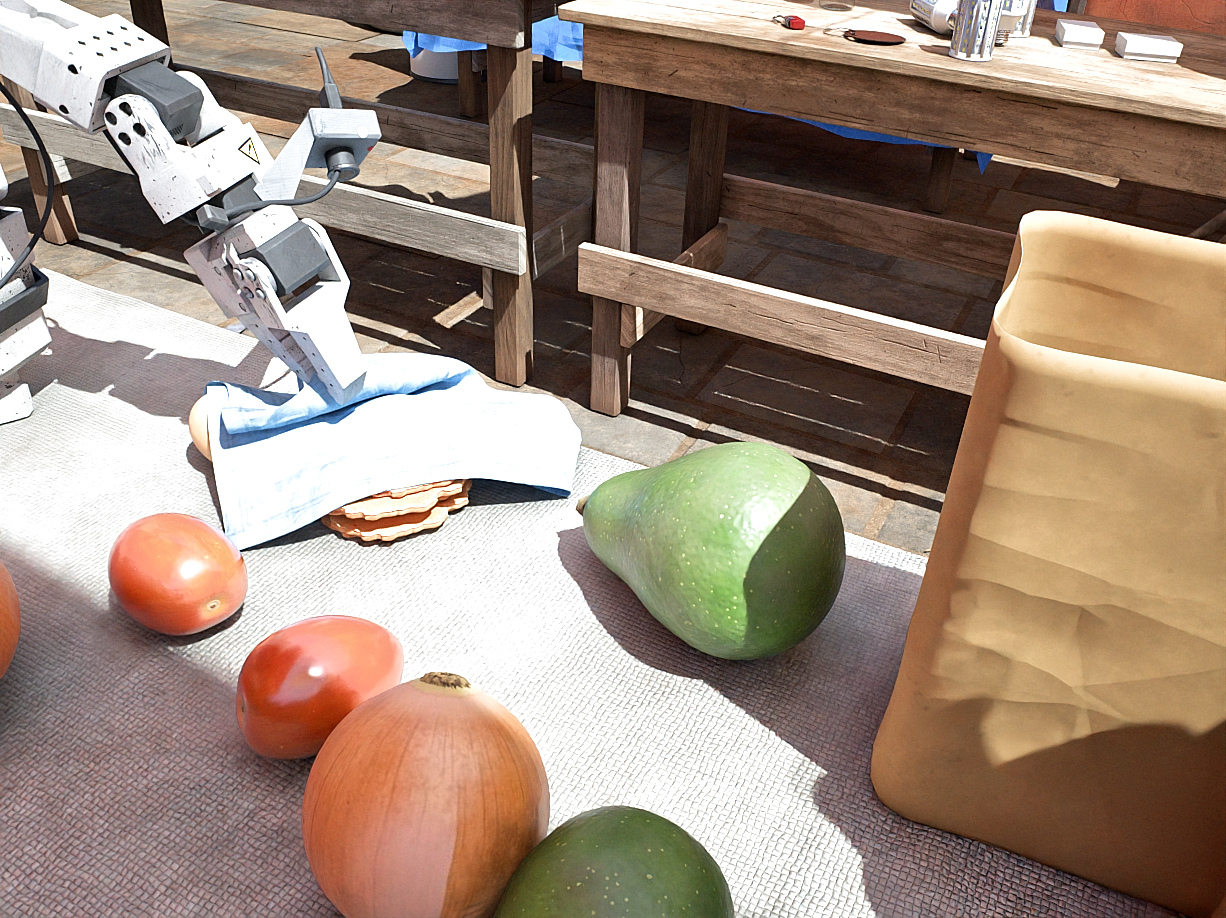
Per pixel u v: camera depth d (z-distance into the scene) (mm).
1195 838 342
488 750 320
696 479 423
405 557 506
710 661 457
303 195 2113
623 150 1752
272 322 494
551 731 421
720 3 1702
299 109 2639
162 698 427
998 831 373
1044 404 286
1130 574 304
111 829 374
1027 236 368
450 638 462
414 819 303
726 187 2200
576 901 287
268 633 460
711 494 415
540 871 300
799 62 1522
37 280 583
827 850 379
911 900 363
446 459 525
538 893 294
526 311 2058
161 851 368
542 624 472
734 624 411
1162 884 355
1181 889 352
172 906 350
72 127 2344
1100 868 363
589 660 454
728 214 2228
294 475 519
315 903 354
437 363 620
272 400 545
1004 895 366
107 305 712
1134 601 308
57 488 541
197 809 384
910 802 382
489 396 622
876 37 1519
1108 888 370
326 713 379
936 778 371
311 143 519
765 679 449
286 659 380
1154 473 286
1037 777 357
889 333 1665
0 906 347
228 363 653
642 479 460
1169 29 1702
